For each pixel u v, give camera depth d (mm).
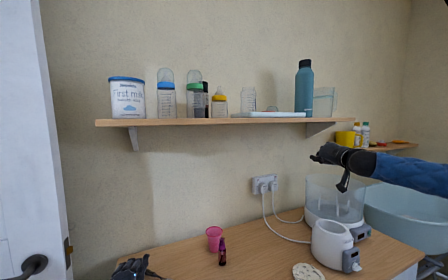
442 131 1240
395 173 389
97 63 619
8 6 403
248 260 660
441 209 1179
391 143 1350
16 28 413
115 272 484
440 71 1231
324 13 1014
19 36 416
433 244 832
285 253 692
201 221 837
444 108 1226
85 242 658
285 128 984
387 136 1401
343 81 1137
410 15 1350
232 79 828
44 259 469
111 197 676
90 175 643
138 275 490
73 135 612
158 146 727
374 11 1183
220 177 854
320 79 1055
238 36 819
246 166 906
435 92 1259
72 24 584
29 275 433
